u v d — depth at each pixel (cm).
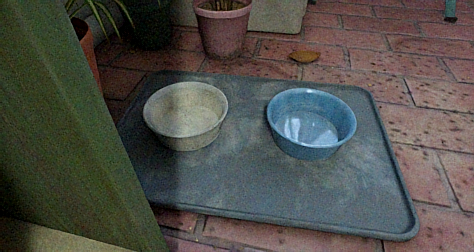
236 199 34.4
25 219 22.8
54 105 10.4
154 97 43.1
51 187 16.4
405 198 33.5
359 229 30.2
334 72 56.8
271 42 67.1
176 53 63.5
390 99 50.0
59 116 10.9
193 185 36.0
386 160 38.7
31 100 10.6
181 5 70.1
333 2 88.3
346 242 30.5
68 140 12.0
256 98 49.6
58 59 9.3
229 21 53.3
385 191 34.9
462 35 69.4
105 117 12.4
